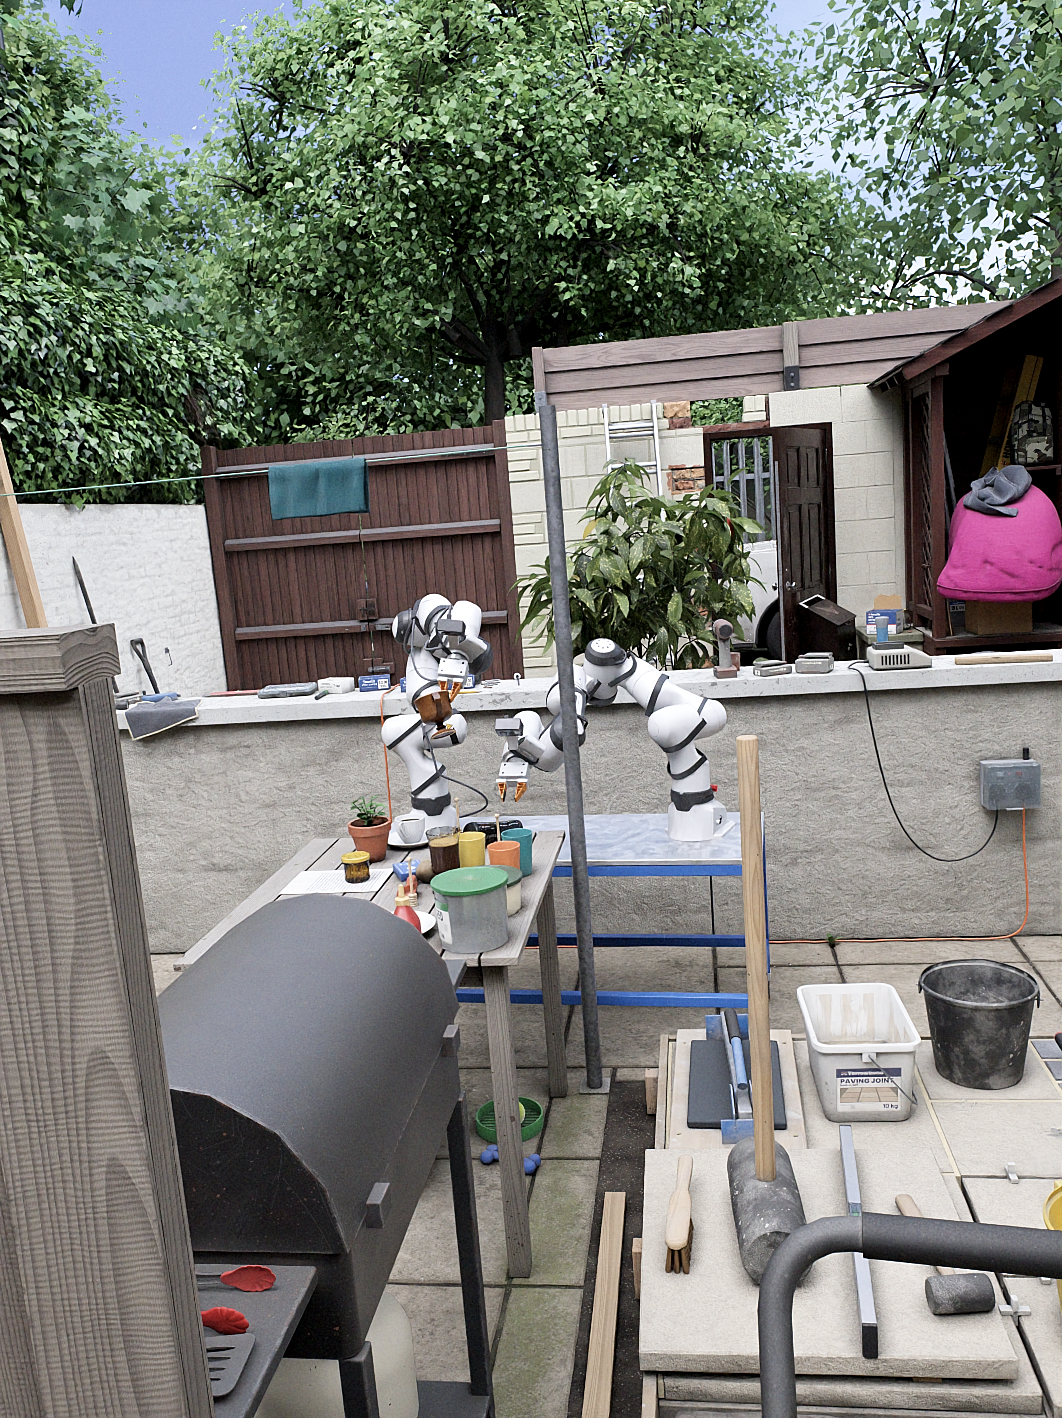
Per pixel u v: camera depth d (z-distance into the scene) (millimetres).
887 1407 1820
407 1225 1413
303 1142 1180
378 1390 1607
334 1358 1203
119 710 4221
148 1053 667
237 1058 1235
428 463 8223
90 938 637
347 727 4079
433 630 3094
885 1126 2561
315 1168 1168
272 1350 1059
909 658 3746
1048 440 6886
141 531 7465
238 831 4211
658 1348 1853
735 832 3258
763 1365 876
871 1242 879
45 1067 650
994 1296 1860
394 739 3337
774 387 7870
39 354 6165
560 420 7970
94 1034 646
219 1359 1052
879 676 3759
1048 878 3835
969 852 3857
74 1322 678
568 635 2848
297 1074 1259
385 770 4088
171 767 4202
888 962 3743
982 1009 2620
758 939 1989
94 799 623
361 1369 1206
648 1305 1955
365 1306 1233
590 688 3345
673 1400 1874
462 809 4076
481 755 4031
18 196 8159
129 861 657
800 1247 894
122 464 6890
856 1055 2542
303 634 8533
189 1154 1174
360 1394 1212
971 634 6998
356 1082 1330
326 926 1617
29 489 6241
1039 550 6585
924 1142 2487
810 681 3792
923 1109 2620
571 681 2868
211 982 1432
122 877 648
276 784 4157
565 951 4051
